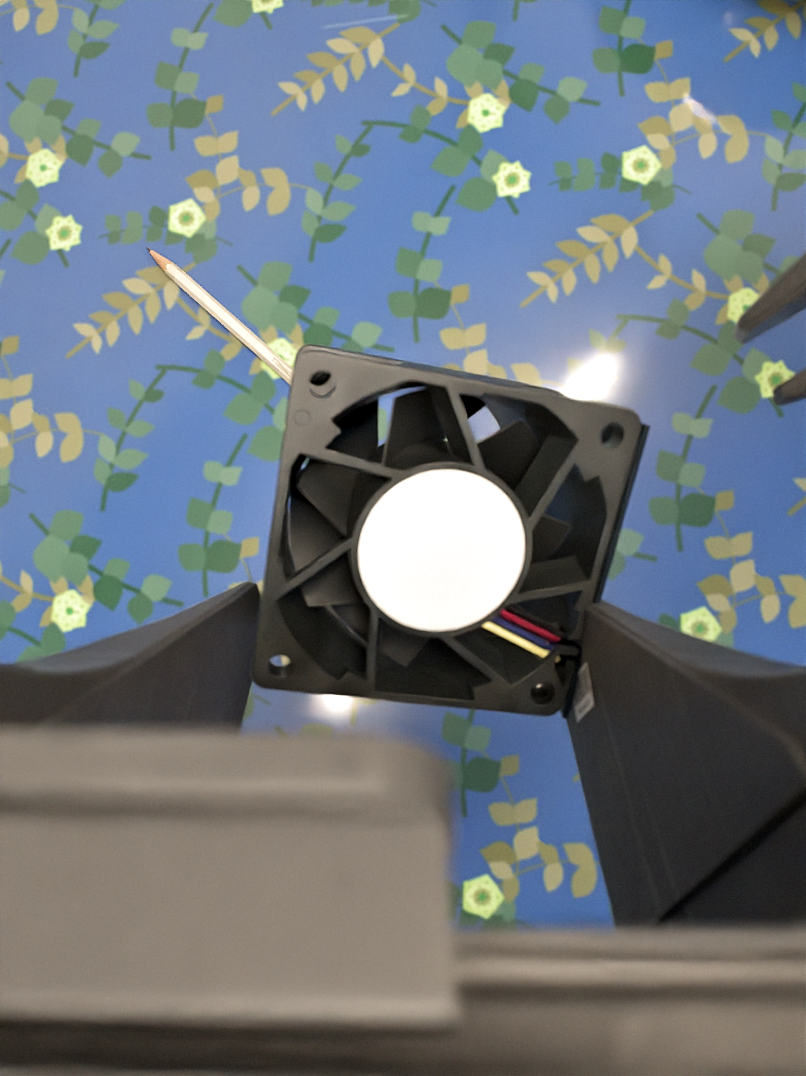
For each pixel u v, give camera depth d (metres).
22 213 0.386
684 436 0.361
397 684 0.129
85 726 0.076
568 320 0.368
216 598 0.131
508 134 0.376
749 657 0.089
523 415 0.124
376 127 0.380
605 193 0.372
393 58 0.382
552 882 0.350
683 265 0.367
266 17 0.387
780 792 0.065
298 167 0.380
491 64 0.379
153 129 0.386
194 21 0.389
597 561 0.123
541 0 0.380
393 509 0.115
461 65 0.380
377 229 0.376
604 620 0.114
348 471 0.132
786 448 0.359
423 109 0.379
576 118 0.375
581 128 0.375
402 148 0.378
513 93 0.378
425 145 0.378
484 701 0.128
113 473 0.374
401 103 0.380
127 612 0.369
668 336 0.365
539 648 0.130
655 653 0.094
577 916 0.348
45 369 0.380
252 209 0.380
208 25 0.388
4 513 0.376
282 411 0.372
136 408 0.376
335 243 0.377
